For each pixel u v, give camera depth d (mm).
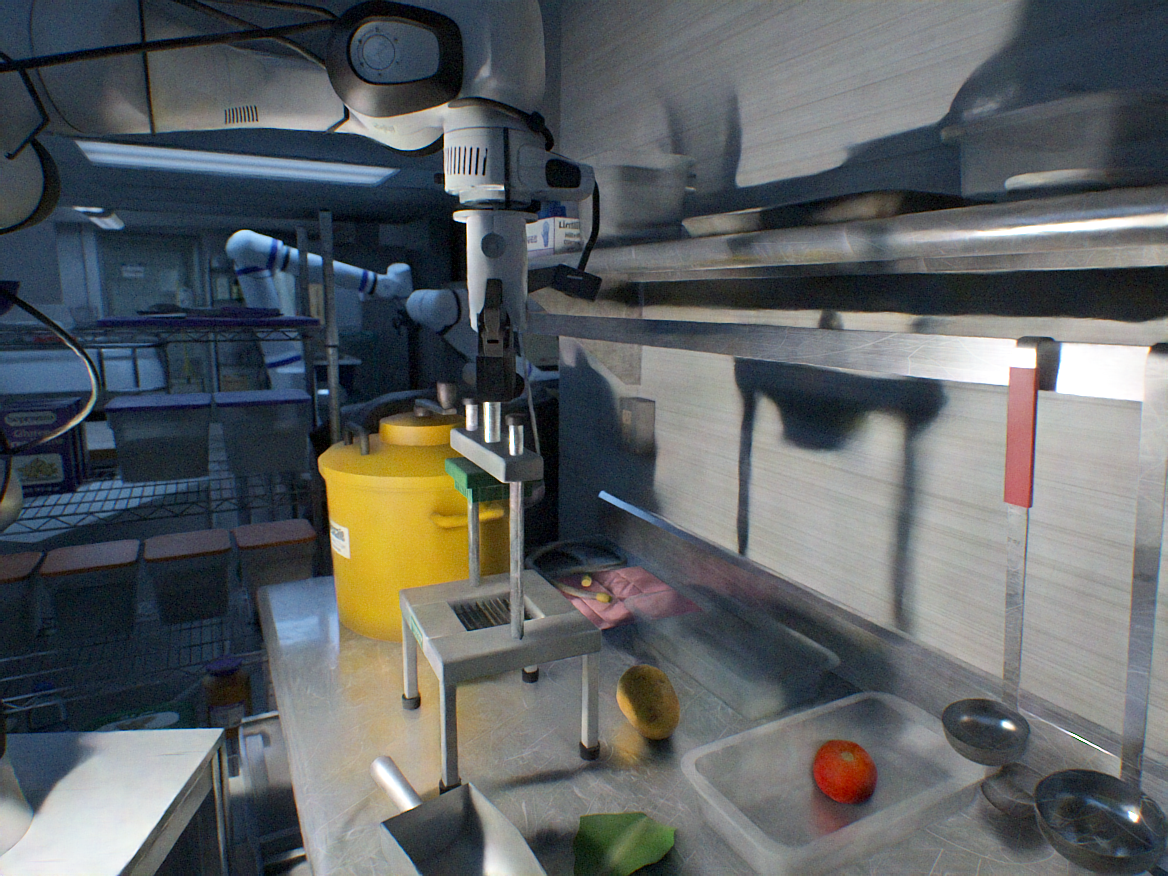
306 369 2086
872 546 1035
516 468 771
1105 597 767
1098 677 779
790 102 1112
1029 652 844
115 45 572
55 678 2082
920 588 969
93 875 698
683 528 1433
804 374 1128
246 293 3153
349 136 2461
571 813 781
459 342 2980
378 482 1095
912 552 976
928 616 962
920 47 910
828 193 1059
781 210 756
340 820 767
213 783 909
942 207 676
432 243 4900
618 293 1506
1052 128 779
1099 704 780
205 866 936
